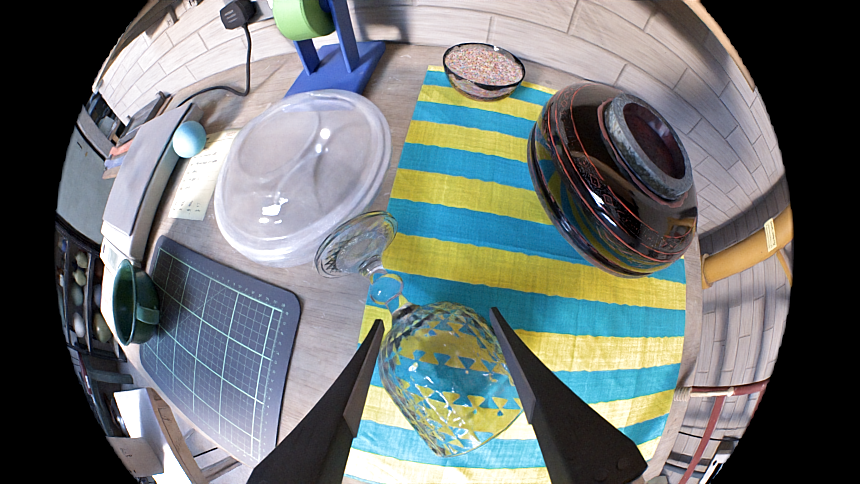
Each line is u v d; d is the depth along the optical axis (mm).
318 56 302
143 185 220
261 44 317
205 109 323
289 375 207
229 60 338
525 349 106
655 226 165
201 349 207
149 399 187
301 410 197
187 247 245
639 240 172
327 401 85
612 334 209
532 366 93
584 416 60
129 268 179
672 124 297
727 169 274
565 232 231
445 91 294
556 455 52
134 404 172
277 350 210
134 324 146
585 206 192
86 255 600
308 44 252
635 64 235
